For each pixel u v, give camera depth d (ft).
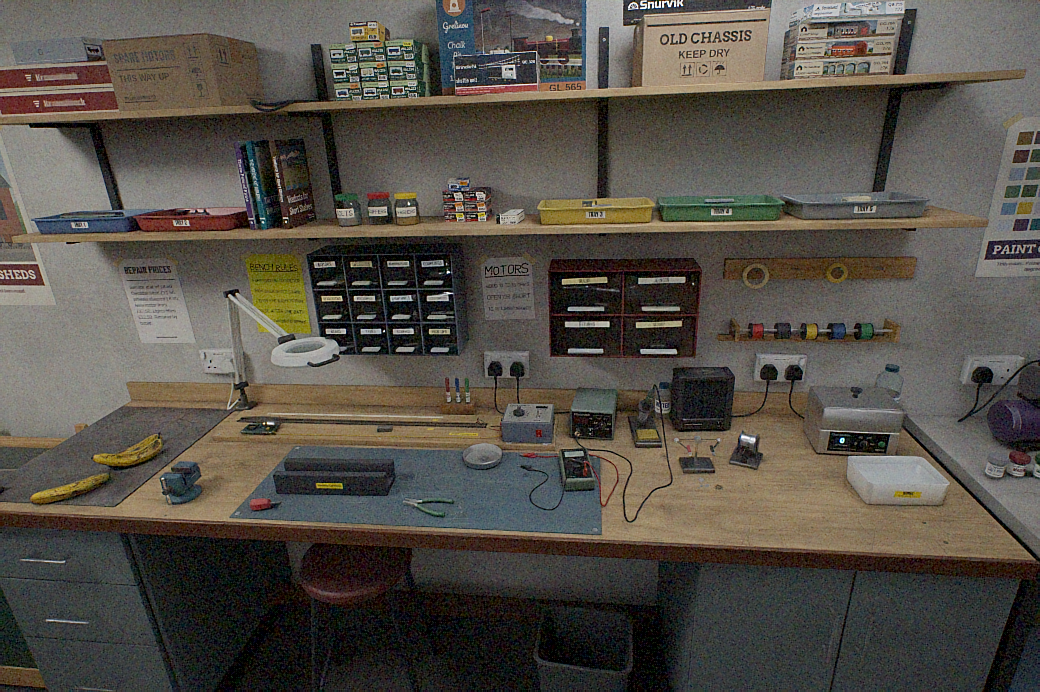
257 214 5.398
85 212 5.657
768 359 5.835
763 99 5.098
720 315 5.832
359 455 5.587
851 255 5.479
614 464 5.274
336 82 4.887
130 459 5.493
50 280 6.595
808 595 4.359
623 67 5.137
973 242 5.313
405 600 6.964
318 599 5.132
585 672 5.457
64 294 6.639
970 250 5.340
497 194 5.663
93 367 6.953
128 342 6.769
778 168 5.283
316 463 5.128
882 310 5.627
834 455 5.296
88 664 5.641
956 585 4.177
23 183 6.208
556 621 6.174
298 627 7.244
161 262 6.343
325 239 6.034
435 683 6.441
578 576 7.220
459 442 5.649
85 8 5.494
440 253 5.433
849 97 5.015
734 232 5.529
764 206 4.736
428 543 4.512
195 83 4.866
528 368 6.184
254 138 5.746
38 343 6.922
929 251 5.385
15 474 5.488
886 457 4.866
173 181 6.003
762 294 5.707
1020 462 4.793
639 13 4.525
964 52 4.801
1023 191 5.111
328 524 4.633
